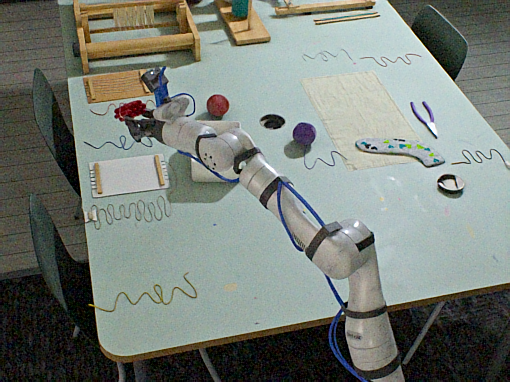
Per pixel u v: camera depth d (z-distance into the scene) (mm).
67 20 2455
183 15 2324
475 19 3958
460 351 2306
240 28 2416
